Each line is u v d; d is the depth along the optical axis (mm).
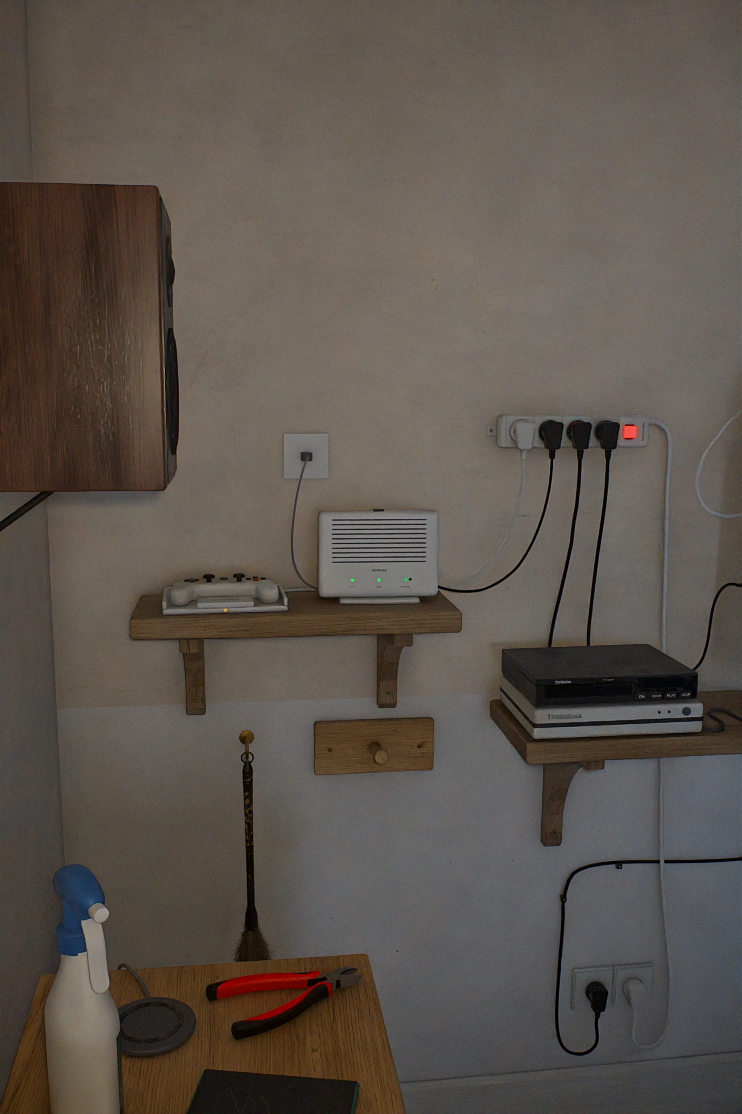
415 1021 1788
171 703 1635
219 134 1504
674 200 1613
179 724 1642
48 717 1538
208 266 1532
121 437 916
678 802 1788
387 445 1614
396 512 1503
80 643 1599
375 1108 913
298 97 1510
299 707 1665
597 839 1778
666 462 1682
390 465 1620
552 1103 1836
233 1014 1052
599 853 1783
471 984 1791
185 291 1534
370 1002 1074
